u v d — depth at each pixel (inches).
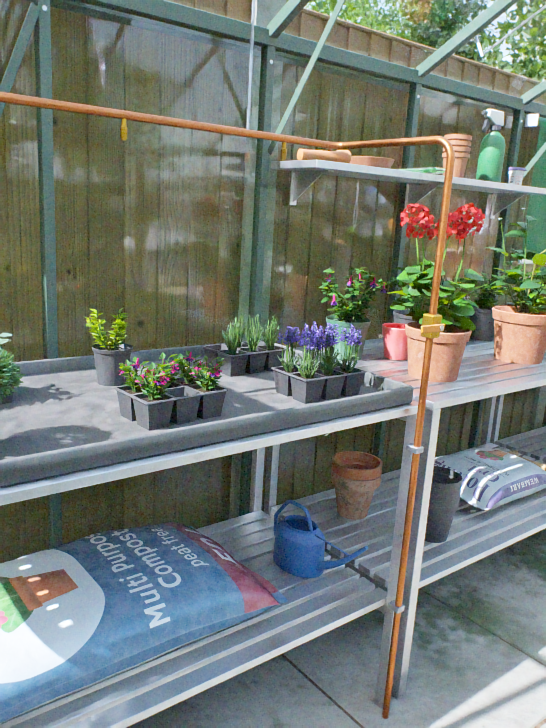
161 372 48.93
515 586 86.41
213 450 43.17
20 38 53.48
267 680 66.41
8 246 61.58
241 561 66.77
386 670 62.34
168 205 70.56
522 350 74.82
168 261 72.10
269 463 78.12
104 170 65.40
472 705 64.61
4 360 38.25
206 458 42.96
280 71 74.25
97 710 46.23
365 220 89.53
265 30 67.71
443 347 63.24
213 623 52.63
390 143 54.36
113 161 65.88
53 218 58.70
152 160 68.50
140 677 49.34
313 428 48.60
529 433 112.94
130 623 48.54
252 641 54.60
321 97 79.88
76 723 44.65
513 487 82.49
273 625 56.46
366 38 82.64
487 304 87.40
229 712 61.90
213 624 52.67
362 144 56.87
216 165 73.39
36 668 44.05
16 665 43.66
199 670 50.45
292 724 60.89
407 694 65.61
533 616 79.98
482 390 62.36
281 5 72.40
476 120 99.06
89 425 45.57
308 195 82.52
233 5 69.98
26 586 50.75
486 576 88.45
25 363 56.78
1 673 43.02
